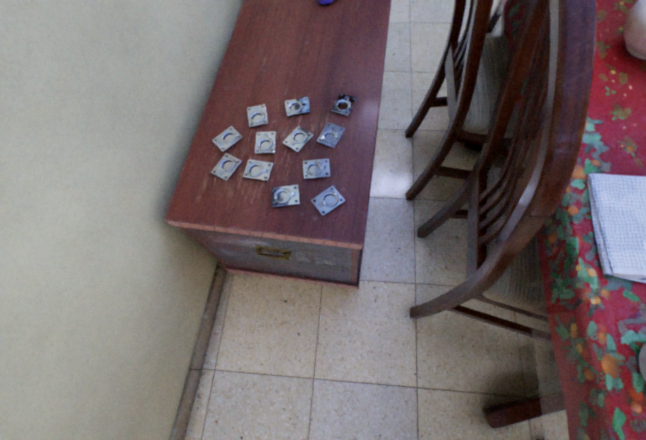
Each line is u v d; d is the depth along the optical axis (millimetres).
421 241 1318
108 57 658
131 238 771
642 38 595
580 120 331
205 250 1140
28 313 551
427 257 1292
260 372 1164
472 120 959
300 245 878
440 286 1247
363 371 1149
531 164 493
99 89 644
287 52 1017
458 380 1123
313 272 1109
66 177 592
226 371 1171
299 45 1026
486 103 973
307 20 1068
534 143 455
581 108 327
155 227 856
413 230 1338
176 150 914
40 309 570
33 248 547
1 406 526
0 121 483
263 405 1124
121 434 807
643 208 514
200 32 975
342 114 915
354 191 822
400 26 1787
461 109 907
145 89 769
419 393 1115
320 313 1231
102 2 634
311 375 1152
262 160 871
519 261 789
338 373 1150
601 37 668
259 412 1116
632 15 604
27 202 530
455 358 1150
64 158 585
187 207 828
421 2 1852
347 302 1242
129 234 764
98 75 639
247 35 1055
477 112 965
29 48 513
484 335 1174
